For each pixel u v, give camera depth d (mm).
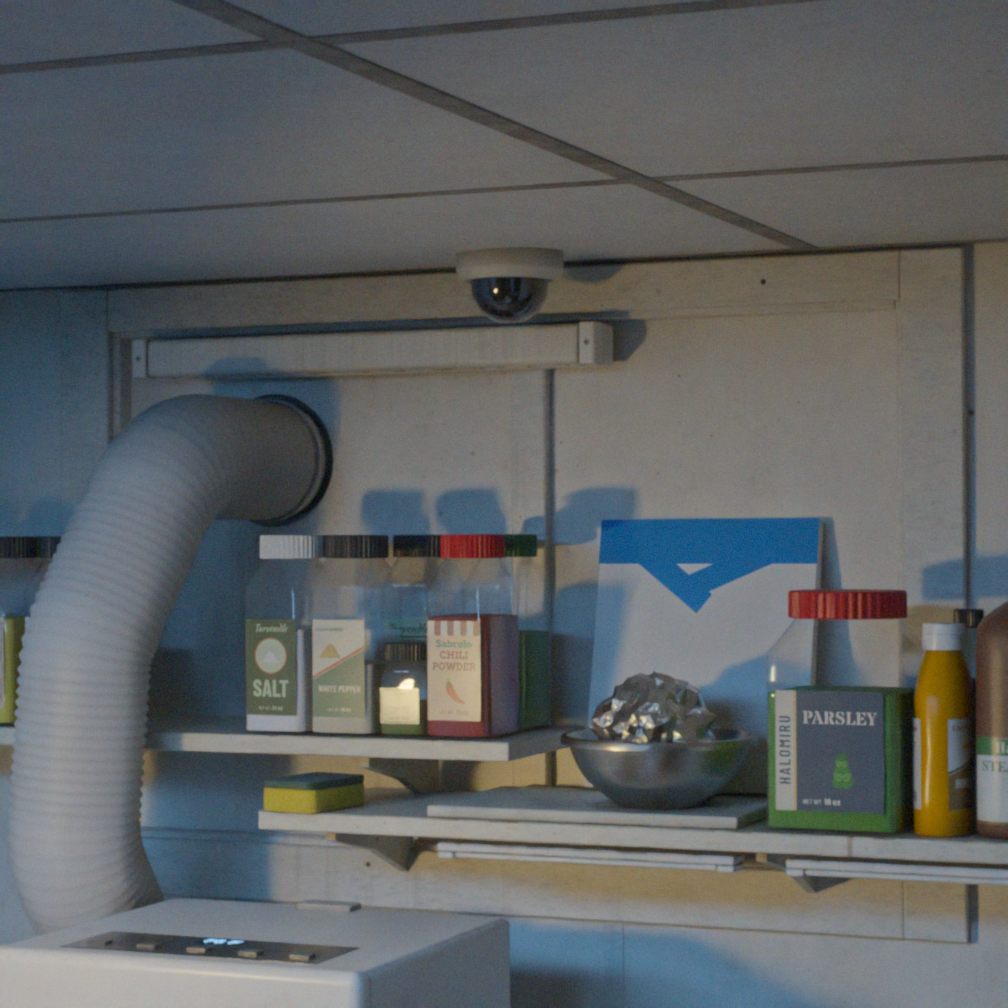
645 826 2314
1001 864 2414
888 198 2087
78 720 2396
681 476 2571
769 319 2536
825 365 2513
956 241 2414
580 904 2570
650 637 2535
